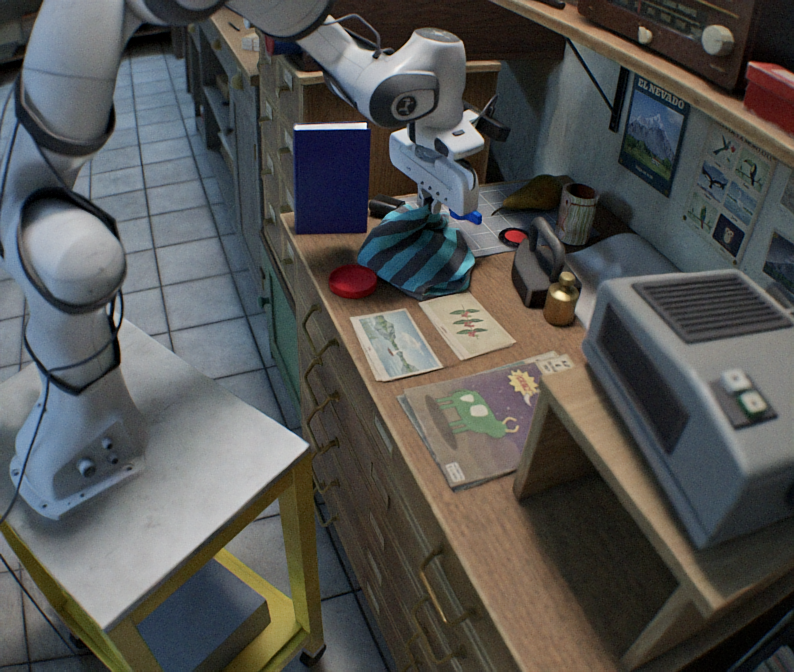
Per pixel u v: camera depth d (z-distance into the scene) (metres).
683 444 0.525
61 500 0.793
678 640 0.620
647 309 0.594
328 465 1.438
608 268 1.189
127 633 0.713
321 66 0.970
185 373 1.015
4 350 2.125
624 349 0.607
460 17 1.277
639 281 0.639
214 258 2.631
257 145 1.876
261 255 2.130
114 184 3.104
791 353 0.539
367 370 0.969
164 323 2.300
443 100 0.961
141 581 0.726
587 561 0.729
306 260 1.179
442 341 1.028
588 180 1.457
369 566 1.275
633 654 0.600
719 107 0.707
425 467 0.835
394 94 0.895
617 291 0.623
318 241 1.229
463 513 0.781
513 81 1.650
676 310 0.588
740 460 0.453
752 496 0.466
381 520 1.108
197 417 0.946
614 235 1.265
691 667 0.814
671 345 0.546
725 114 0.701
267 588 1.323
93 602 0.693
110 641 0.693
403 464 0.859
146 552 0.760
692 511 0.518
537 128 1.601
